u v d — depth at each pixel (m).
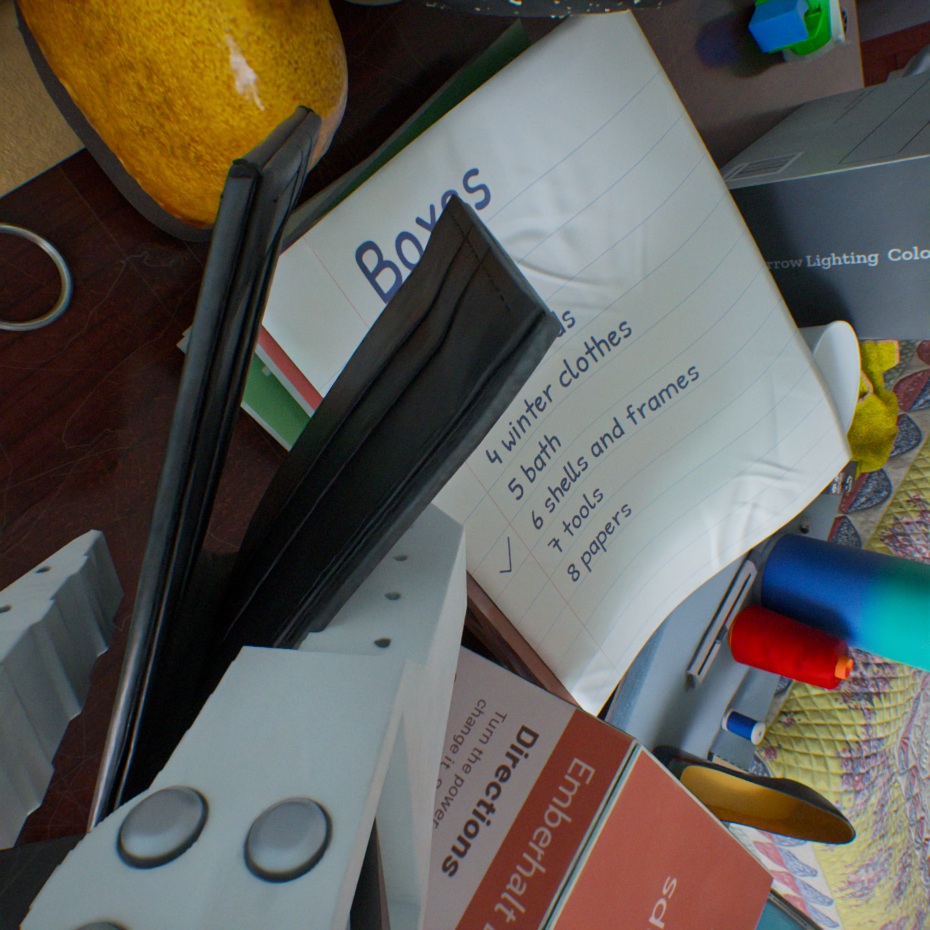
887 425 0.876
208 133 0.153
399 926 0.080
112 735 0.088
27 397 0.196
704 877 0.199
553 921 0.148
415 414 0.091
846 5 0.510
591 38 0.257
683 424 0.321
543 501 0.294
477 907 0.158
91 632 0.106
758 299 0.321
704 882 0.200
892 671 1.251
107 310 0.206
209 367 0.068
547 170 0.253
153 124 0.159
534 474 0.288
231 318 0.067
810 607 0.765
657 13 0.361
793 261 0.384
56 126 0.187
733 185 0.385
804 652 0.724
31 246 0.191
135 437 0.217
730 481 0.347
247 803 0.052
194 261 0.221
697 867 0.195
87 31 0.149
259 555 0.131
